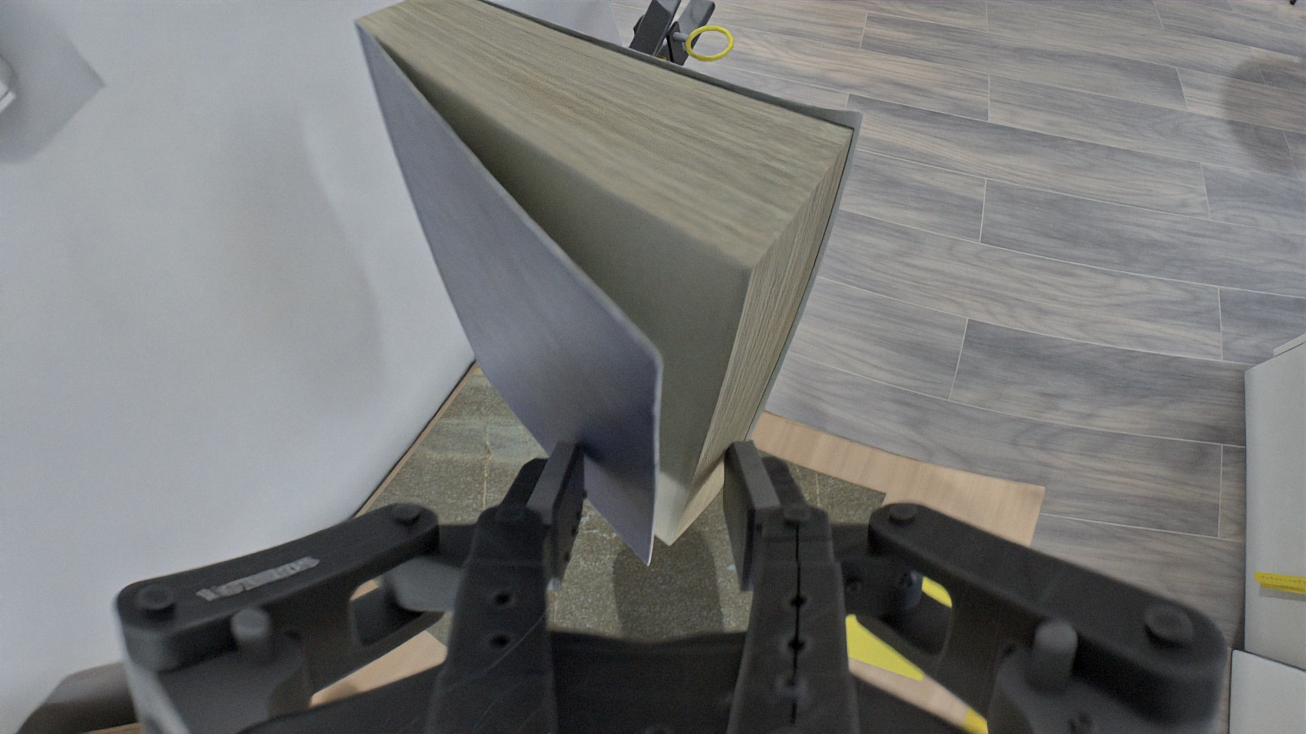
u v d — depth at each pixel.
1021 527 0.157
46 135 0.144
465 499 0.296
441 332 0.367
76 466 0.126
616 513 0.107
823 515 0.056
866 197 1.153
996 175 1.050
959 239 0.971
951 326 0.825
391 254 0.316
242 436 0.218
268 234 0.239
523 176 0.080
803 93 1.481
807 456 0.270
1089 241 0.802
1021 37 1.342
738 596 0.197
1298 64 0.679
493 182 0.066
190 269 0.201
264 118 0.234
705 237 0.054
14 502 0.088
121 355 0.164
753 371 0.073
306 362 0.261
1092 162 0.941
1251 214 0.554
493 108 0.083
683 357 0.064
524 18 0.116
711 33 1.807
